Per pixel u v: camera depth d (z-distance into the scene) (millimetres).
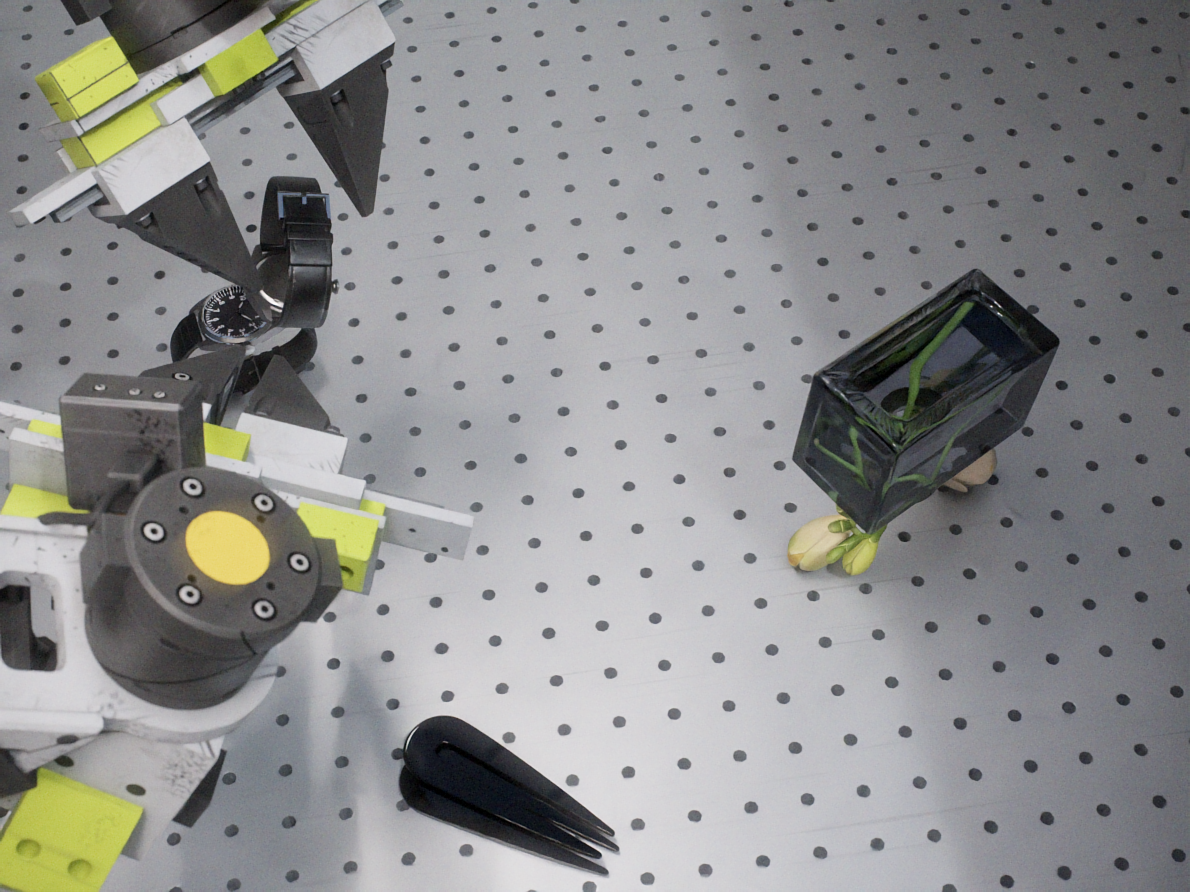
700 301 971
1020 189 1011
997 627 855
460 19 1100
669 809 808
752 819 804
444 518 698
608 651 853
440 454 919
